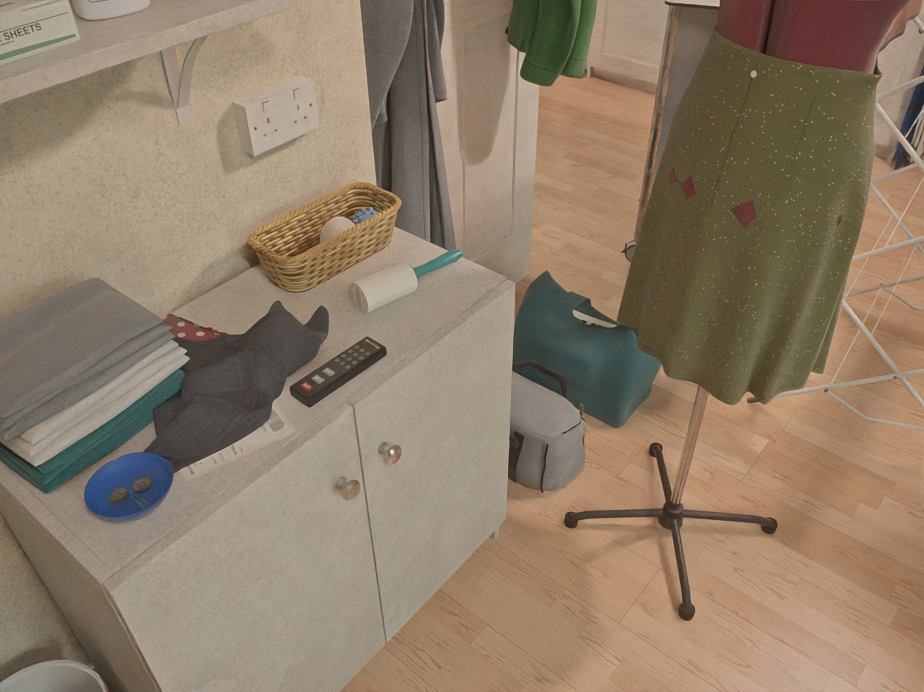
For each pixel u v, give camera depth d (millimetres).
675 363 1451
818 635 1681
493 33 2023
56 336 1039
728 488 1988
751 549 1848
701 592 1763
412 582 1567
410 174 1759
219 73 1242
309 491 1161
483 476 1626
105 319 1062
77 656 1521
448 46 1904
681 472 1762
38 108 1050
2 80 817
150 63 1147
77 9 954
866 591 1760
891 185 3158
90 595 1045
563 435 1894
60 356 1008
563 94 3886
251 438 1107
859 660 1637
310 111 1374
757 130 1152
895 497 1961
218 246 1381
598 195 3123
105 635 1165
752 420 2169
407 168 1750
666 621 1710
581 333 2127
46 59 861
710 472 2029
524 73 1945
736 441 2110
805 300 1264
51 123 1072
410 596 1586
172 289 1342
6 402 948
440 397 1351
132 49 910
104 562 956
